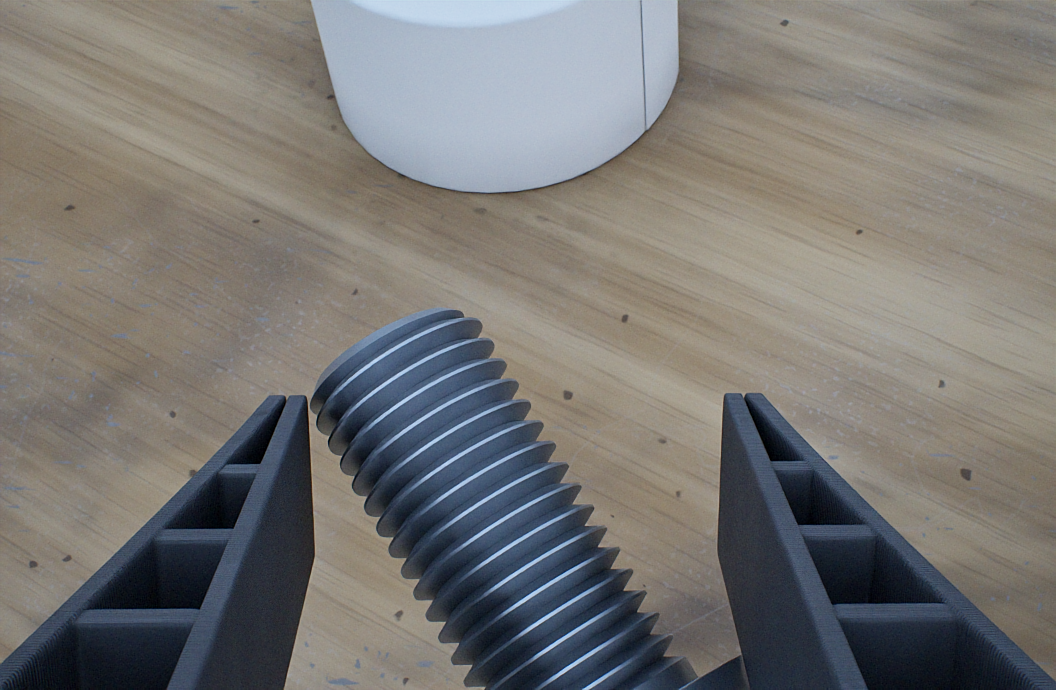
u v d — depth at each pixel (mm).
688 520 303
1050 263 332
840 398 316
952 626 119
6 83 387
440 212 353
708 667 286
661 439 314
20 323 343
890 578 131
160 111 377
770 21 379
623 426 317
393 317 337
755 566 146
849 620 119
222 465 148
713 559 298
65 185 366
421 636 293
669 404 319
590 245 344
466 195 355
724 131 360
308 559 167
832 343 324
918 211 342
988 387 315
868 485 305
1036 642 284
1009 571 292
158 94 381
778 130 359
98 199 363
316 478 315
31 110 381
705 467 310
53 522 314
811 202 346
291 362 332
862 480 305
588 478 310
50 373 335
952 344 322
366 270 345
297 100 376
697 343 327
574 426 317
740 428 157
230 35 391
